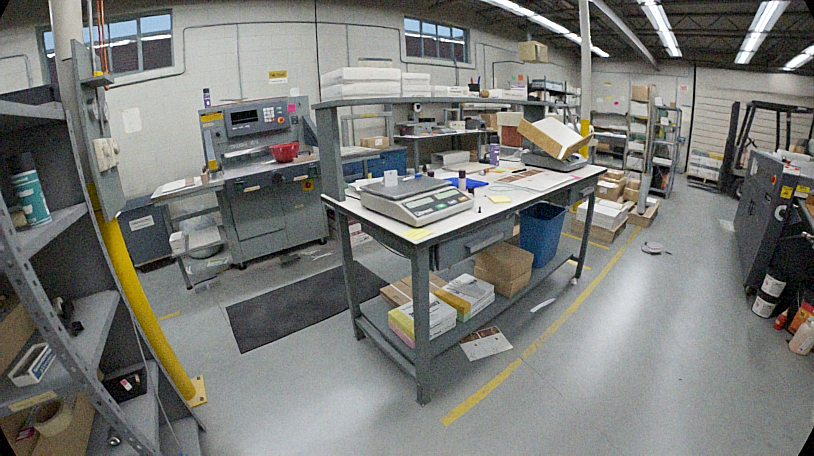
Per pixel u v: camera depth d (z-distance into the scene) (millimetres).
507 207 1166
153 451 527
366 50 4074
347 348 1684
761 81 3929
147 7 2176
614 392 1182
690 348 1293
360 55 4045
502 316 1886
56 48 566
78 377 388
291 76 3558
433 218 1025
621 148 7333
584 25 2741
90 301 669
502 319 1857
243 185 2136
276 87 3486
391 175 1163
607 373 1306
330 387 1406
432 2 4467
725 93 4775
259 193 2487
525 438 1061
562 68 7560
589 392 1222
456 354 1606
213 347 1624
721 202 3779
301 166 2396
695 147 5823
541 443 1021
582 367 1384
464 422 1185
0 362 345
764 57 3744
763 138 4266
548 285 2166
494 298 1756
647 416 997
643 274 2131
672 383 1119
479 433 1121
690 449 772
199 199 3264
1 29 1277
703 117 5432
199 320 1868
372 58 4170
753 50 3081
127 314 803
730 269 1945
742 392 905
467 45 5290
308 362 1570
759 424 727
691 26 3613
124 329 800
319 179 2828
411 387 1404
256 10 2981
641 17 3821
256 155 3176
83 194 641
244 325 1846
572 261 2468
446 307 1544
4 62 1385
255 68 3242
